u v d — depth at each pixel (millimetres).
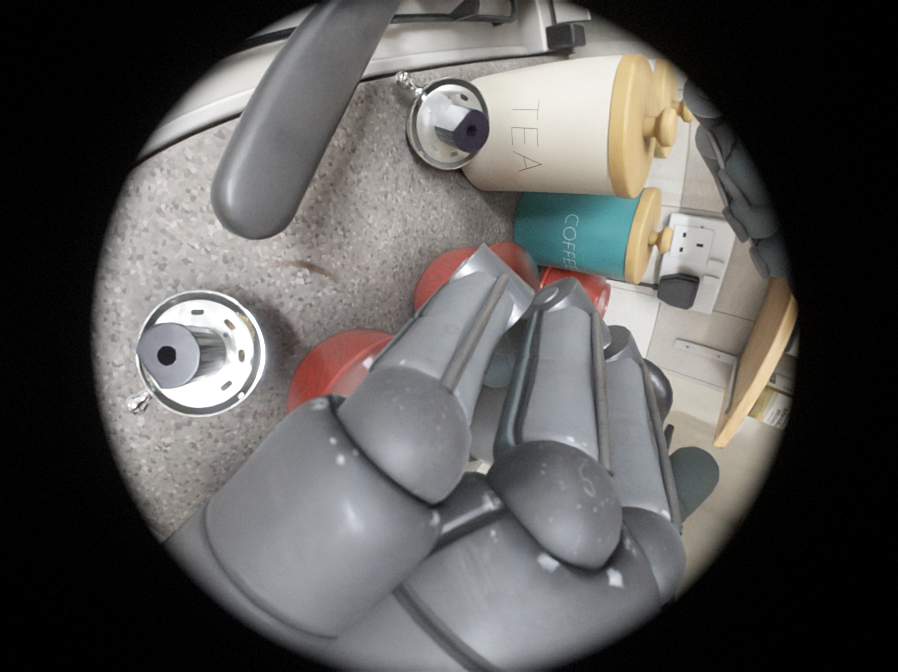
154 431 149
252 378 157
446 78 181
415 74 206
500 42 298
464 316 52
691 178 346
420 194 243
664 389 244
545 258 356
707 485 87
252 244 165
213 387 134
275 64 86
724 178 57
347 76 103
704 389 514
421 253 263
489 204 312
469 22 260
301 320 201
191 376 105
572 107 180
